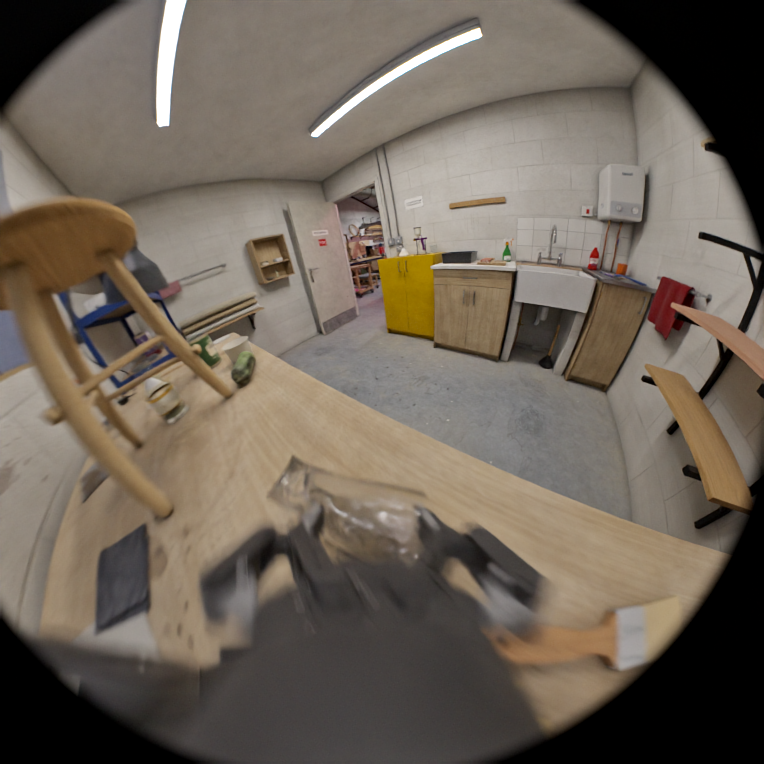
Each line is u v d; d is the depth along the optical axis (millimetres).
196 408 410
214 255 1702
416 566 51
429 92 650
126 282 198
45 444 164
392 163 1542
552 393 1041
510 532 112
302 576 51
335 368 2045
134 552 115
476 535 67
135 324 1255
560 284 862
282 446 272
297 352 2623
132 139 405
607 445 571
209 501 198
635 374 531
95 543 106
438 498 165
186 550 137
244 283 2050
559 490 558
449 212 1521
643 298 438
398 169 1551
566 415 858
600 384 867
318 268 2467
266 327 2423
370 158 1640
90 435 113
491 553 51
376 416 289
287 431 298
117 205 831
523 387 1188
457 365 1631
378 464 219
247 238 1893
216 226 1602
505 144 804
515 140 731
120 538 128
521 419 980
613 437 578
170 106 358
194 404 428
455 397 1318
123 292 201
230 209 1631
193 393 483
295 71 436
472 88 527
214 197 1459
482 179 1125
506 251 1286
